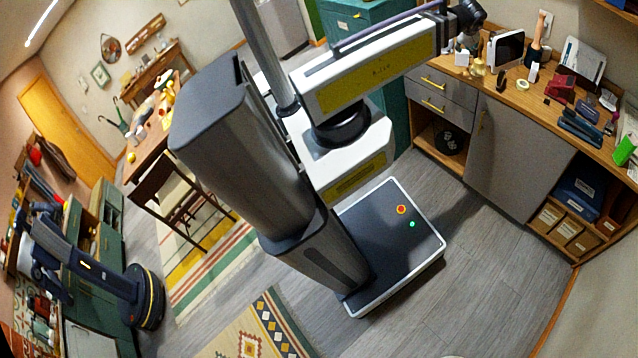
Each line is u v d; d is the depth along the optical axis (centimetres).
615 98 74.4
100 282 74.3
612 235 74.5
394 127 153.1
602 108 74.8
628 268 52.5
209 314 122.3
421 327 108.9
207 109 32.3
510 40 87.2
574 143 70.3
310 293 128.3
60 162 109.6
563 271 106.4
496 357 90.5
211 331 114.9
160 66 252.8
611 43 67.5
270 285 133.3
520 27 102.7
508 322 99.9
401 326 111.0
